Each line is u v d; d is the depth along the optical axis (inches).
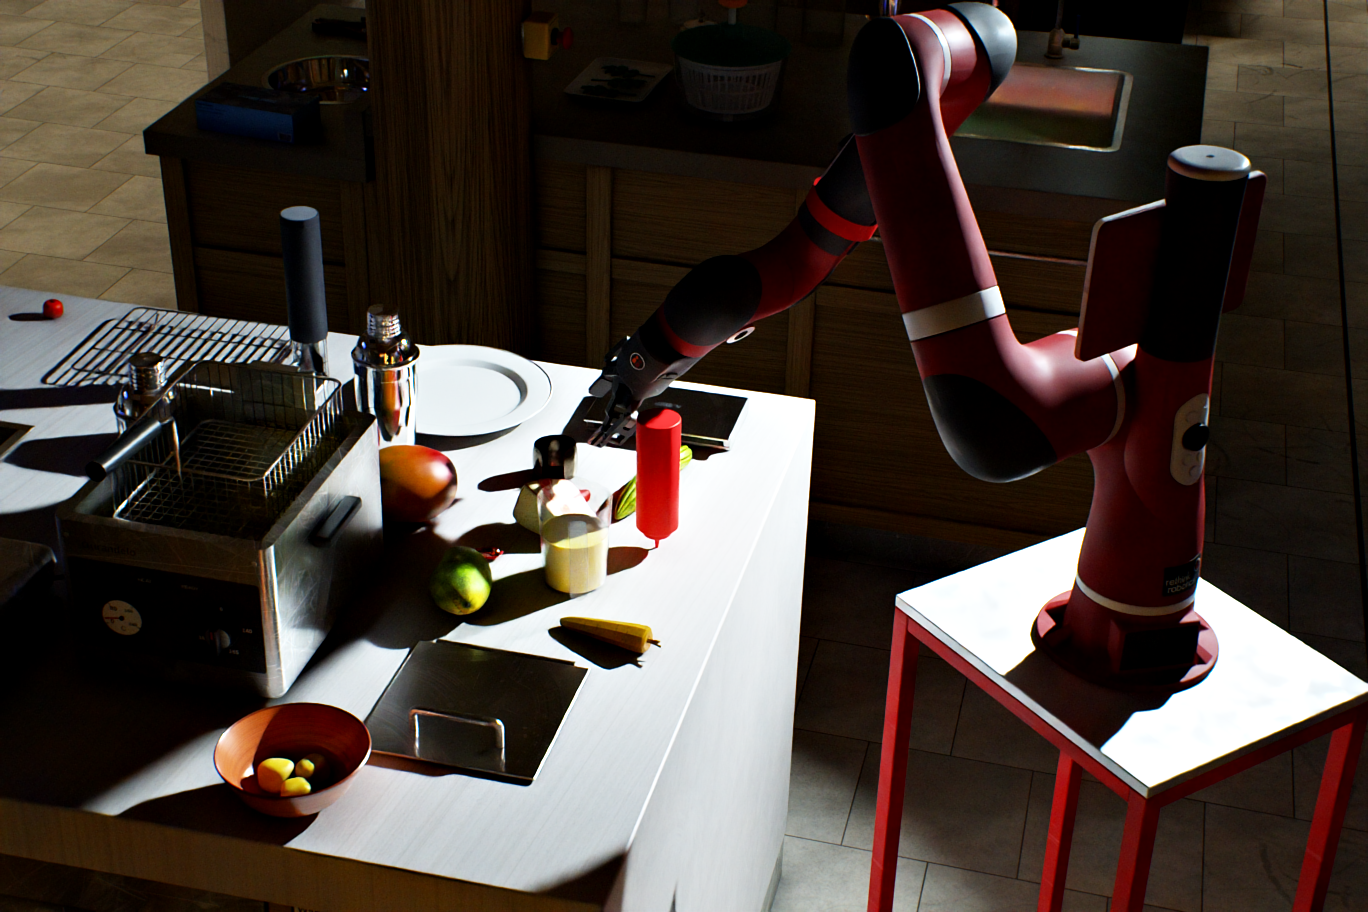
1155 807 85.38
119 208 227.00
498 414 112.19
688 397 113.01
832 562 167.17
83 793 83.74
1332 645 158.92
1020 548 162.00
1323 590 165.71
